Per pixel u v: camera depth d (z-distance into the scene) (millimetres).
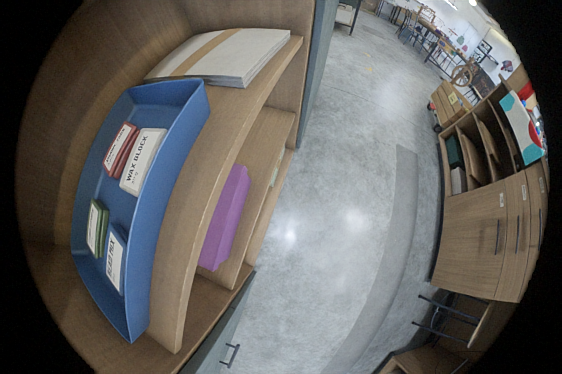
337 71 1037
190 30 206
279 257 666
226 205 279
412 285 568
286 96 400
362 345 467
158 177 96
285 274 641
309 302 594
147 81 171
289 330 542
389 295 570
